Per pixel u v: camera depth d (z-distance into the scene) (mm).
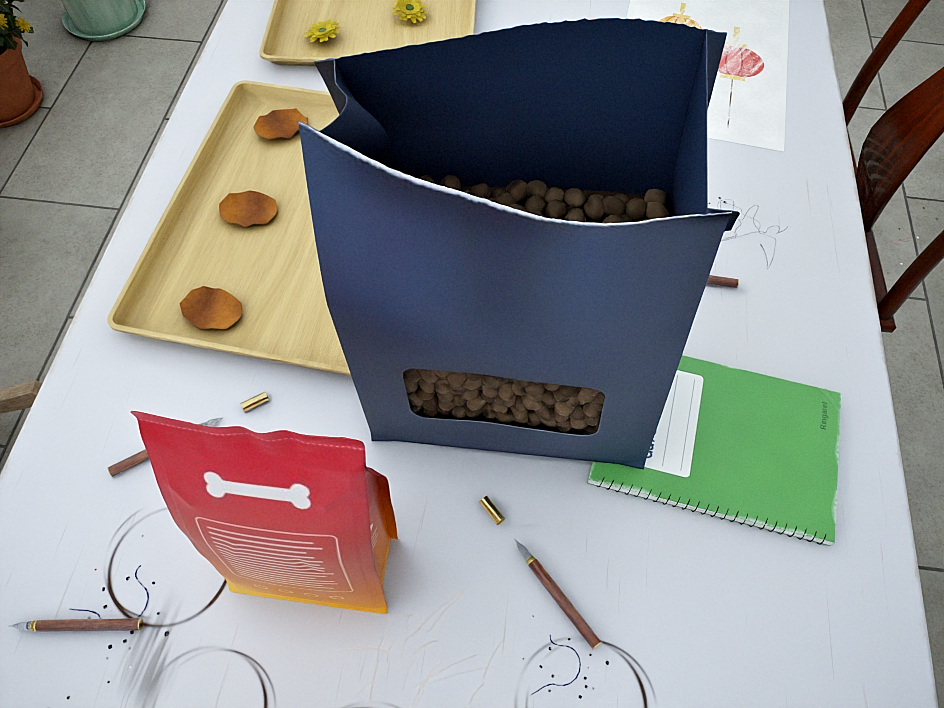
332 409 729
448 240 482
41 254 1730
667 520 677
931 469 1482
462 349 564
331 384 743
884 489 693
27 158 1883
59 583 642
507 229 462
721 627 630
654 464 693
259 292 796
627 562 657
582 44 467
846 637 626
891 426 726
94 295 794
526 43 465
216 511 486
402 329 553
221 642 620
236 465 458
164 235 822
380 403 652
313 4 1043
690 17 1039
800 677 610
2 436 1499
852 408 735
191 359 756
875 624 632
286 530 489
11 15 1795
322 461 447
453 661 615
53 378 743
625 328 510
